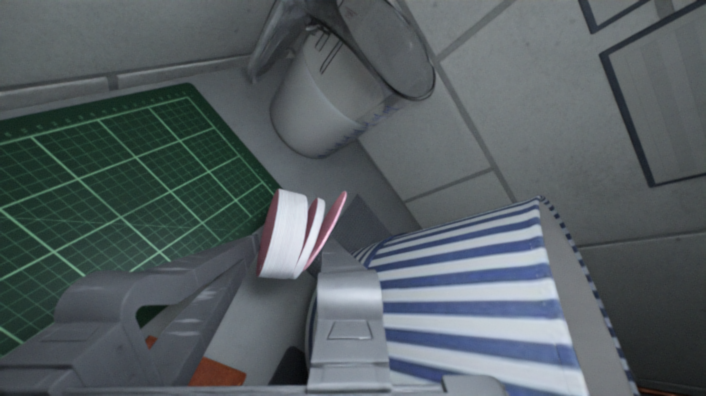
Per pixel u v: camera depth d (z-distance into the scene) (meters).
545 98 0.344
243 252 0.125
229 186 0.314
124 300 0.066
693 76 0.269
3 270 0.180
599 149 0.349
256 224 0.322
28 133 0.210
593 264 0.452
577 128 0.347
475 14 0.327
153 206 0.253
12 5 0.167
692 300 0.407
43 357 0.055
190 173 0.287
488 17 0.325
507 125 0.386
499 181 0.447
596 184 0.375
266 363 0.280
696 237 0.355
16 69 0.201
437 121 0.434
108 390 0.052
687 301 0.412
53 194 0.208
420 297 0.195
